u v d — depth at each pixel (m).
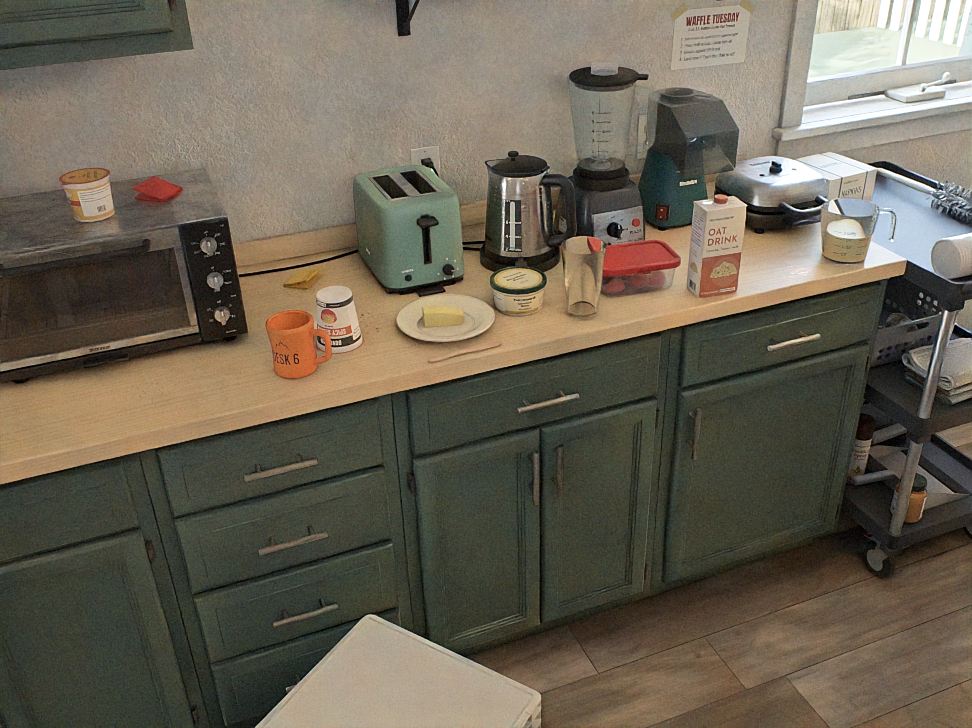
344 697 1.722
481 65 2.176
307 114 2.080
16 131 1.880
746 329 2.053
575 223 2.042
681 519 2.260
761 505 2.364
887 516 2.499
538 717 1.741
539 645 2.369
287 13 1.967
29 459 1.549
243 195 2.110
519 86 2.235
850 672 2.269
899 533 2.404
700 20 2.331
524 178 2.001
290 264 2.174
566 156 2.370
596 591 2.277
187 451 1.682
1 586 1.664
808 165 2.498
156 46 1.622
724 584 2.533
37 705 1.822
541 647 2.363
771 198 2.187
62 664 1.800
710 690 2.235
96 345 1.741
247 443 1.719
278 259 2.194
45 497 1.619
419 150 2.211
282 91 2.037
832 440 2.350
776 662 2.302
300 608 1.944
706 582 2.542
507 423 1.925
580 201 2.119
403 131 2.180
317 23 1.999
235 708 2.009
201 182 1.887
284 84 2.031
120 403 1.683
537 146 2.326
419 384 1.768
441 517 1.982
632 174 2.463
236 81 1.992
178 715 1.955
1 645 1.725
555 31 2.205
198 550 1.787
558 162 2.369
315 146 2.119
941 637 2.354
